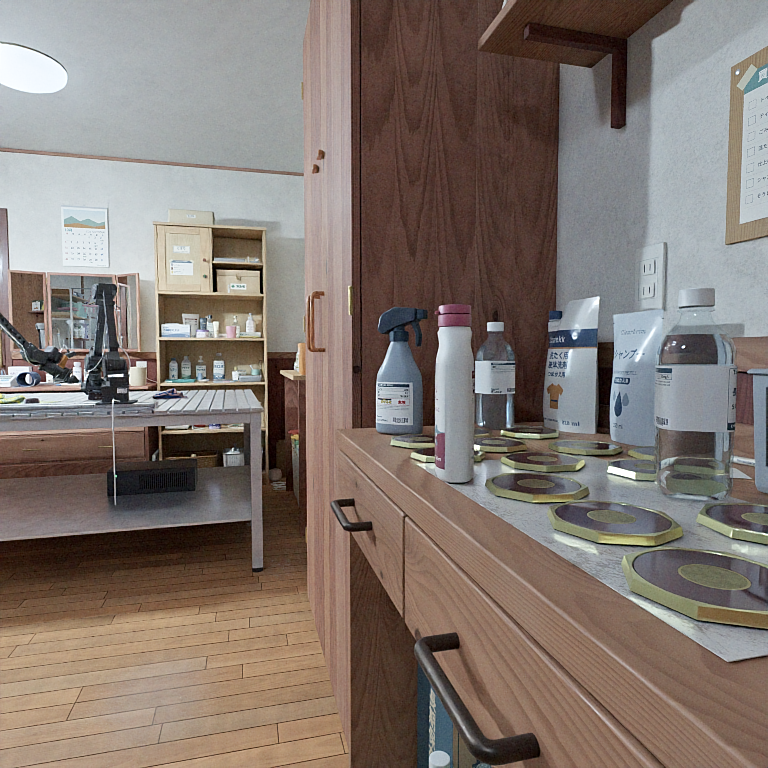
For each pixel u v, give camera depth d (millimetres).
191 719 1416
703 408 504
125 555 2577
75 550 2644
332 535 1430
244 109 3118
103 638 1821
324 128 1463
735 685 234
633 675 245
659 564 345
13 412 2083
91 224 3849
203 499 2705
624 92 1010
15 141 3580
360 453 824
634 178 995
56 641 1803
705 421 504
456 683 453
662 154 928
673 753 223
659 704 230
